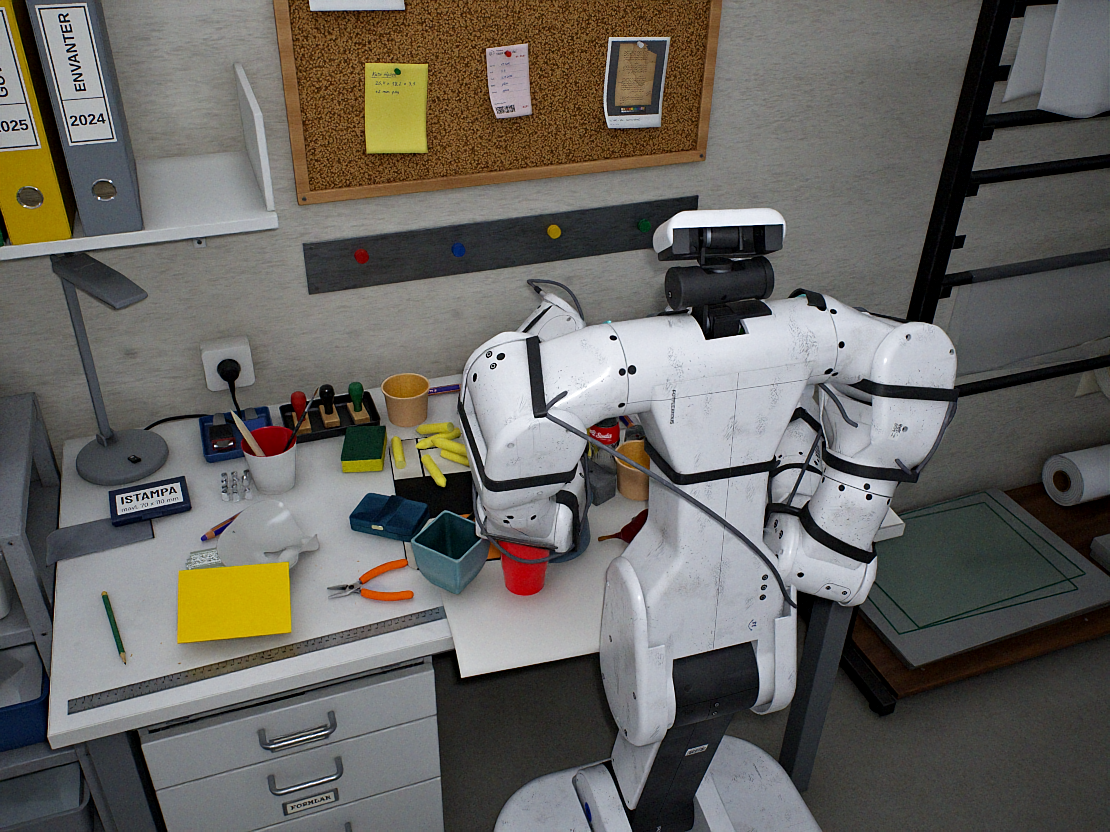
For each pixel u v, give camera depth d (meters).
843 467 1.190
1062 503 2.818
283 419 1.844
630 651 1.237
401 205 1.813
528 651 1.433
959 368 2.568
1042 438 2.845
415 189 1.788
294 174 1.705
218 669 1.372
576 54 1.767
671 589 1.196
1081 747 2.218
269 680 1.360
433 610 1.475
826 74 1.978
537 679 2.346
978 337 2.531
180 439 1.821
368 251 1.832
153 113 1.589
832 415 1.237
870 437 1.155
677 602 1.208
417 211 1.830
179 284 1.747
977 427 2.718
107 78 1.271
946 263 1.849
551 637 1.449
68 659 1.383
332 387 1.839
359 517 1.605
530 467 1.073
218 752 1.450
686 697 1.264
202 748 1.435
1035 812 2.079
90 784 1.726
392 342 1.954
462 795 2.083
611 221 1.977
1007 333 2.561
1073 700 2.329
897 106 2.077
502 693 2.309
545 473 1.089
